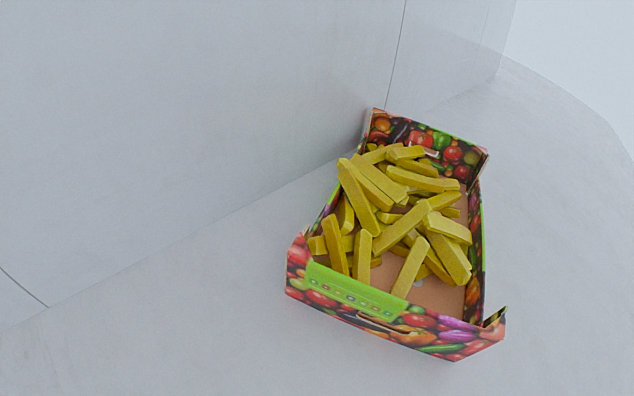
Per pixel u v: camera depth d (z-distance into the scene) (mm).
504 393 263
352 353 367
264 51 406
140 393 292
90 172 322
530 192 658
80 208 335
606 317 280
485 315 389
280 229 558
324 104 580
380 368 344
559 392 214
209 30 327
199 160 450
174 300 426
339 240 435
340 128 675
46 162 264
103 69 262
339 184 545
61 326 342
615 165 899
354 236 503
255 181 579
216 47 350
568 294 374
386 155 643
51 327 334
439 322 281
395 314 317
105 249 406
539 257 471
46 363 278
